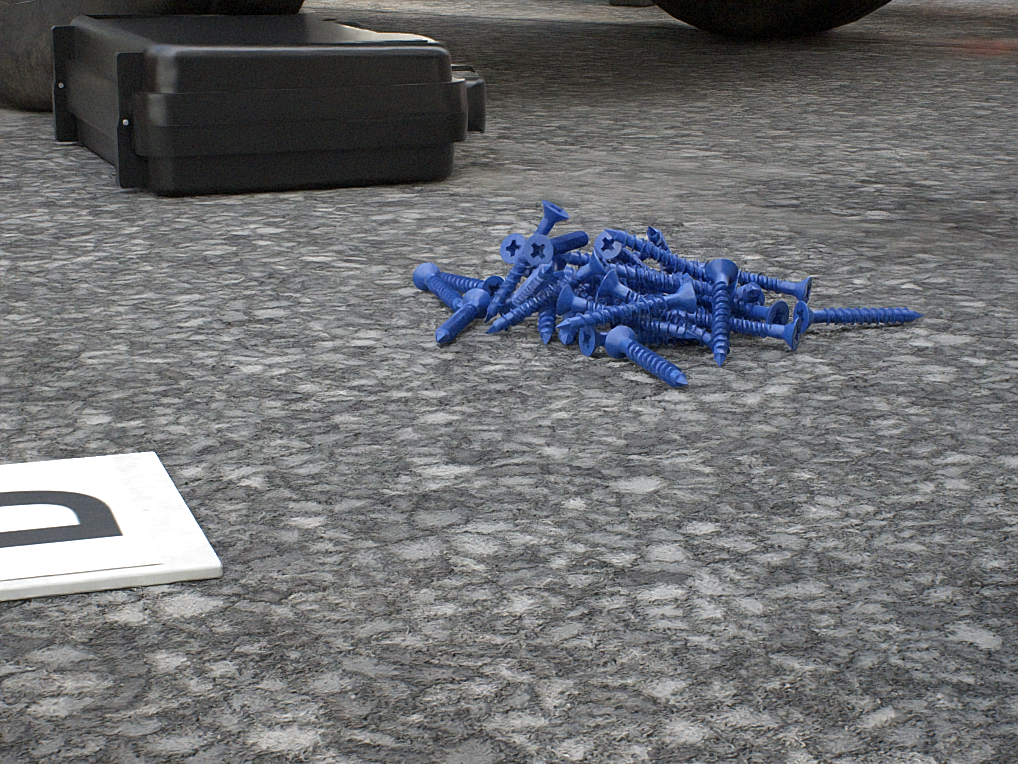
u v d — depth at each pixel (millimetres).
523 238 832
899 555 548
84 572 523
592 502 595
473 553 550
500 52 2146
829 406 703
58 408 702
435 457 642
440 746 428
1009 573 534
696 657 476
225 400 712
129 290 903
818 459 639
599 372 752
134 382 738
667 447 653
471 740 431
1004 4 2961
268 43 1169
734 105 1640
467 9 2859
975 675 465
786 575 532
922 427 676
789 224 1070
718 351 763
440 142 1208
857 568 538
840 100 1677
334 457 642
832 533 567
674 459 639
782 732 434
